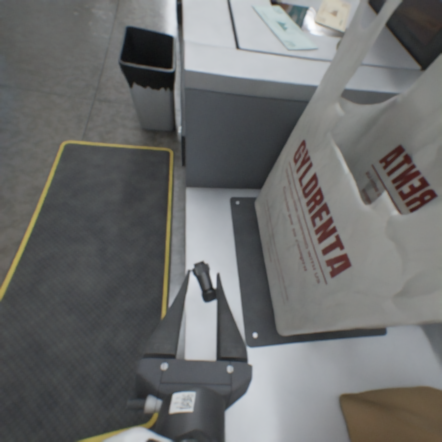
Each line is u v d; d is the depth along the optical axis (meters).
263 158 0.495
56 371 0.768
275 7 0.476
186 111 0.378
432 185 0.307
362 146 0.412
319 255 0.279
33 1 1.841
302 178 0.318
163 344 0.223
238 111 0.387
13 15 1.707
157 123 1.373
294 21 0.463
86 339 0.819
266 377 0.387
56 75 1.499
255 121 0.408
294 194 0.342
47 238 0.970
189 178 0.532
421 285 0.168
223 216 0.534
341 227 0.239
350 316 0.237
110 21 1.937
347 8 0.538
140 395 0.205
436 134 0.303
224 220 0.529
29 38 1.624
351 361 0.424
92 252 0.970
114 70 1.639
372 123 0.374
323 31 0.462
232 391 0.197
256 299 0.445
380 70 0.419
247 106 0.380
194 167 0.500
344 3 0.551
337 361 0.419
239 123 0.408
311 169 0.296
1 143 1.178
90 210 1.065
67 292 0.882
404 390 0.400
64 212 1.039
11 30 1.625
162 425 0.171
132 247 1.009
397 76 0.417
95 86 1.519
